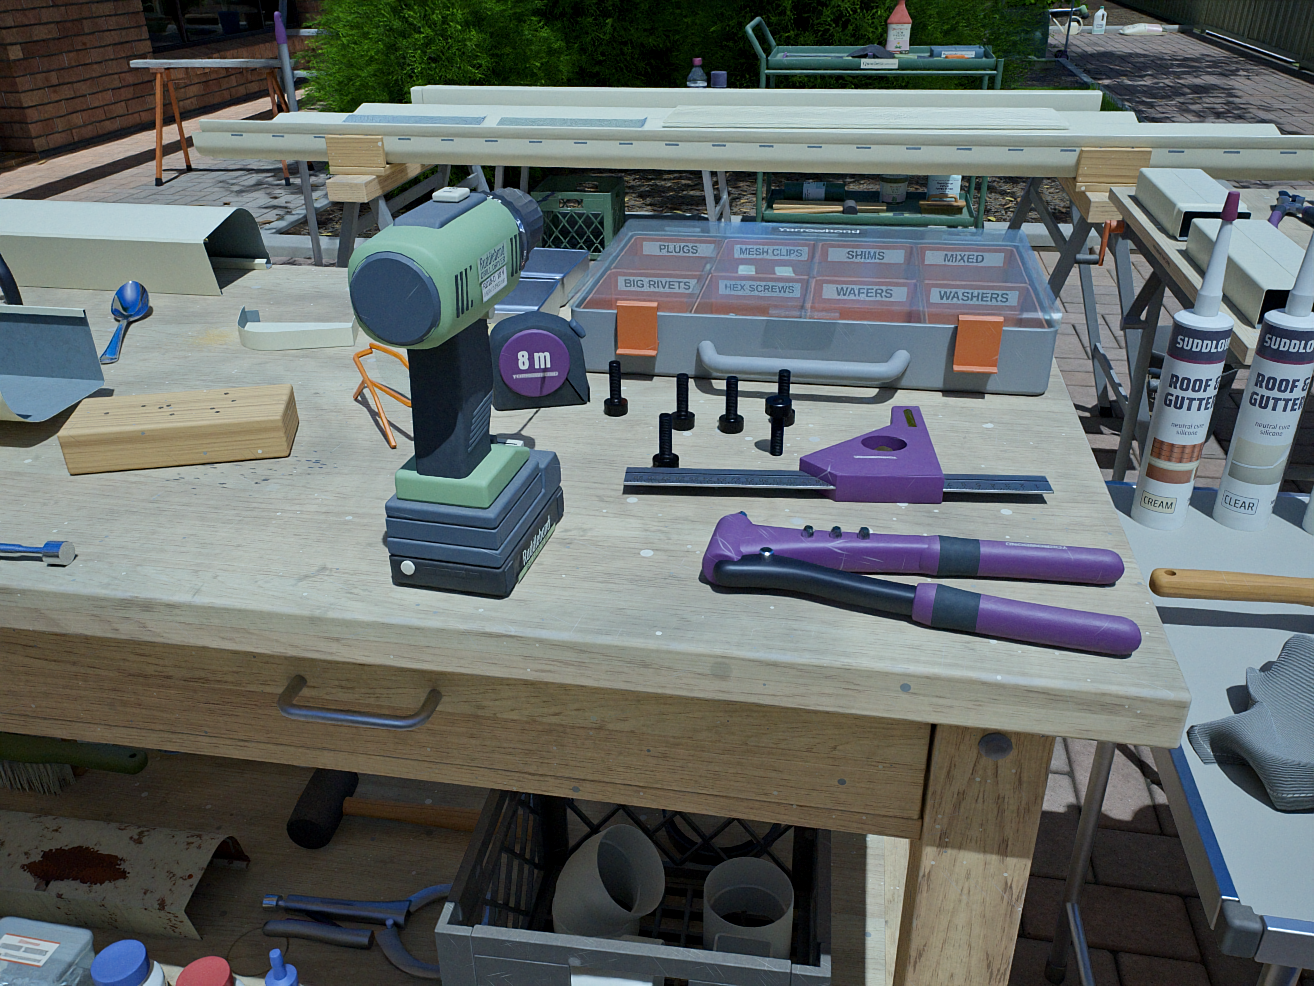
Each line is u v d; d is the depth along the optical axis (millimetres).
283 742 790
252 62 5734
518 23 4834
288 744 791
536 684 722
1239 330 1295
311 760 800
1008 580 671
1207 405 1018
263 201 5536
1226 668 881
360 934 1222
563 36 5628
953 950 754
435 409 620
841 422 884
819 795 722
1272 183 5530
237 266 1303
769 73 3970
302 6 9607
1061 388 941
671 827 1336
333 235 4754
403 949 1211
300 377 990
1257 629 928
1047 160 2171
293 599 663
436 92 2953
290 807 1425
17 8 6363
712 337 950
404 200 2800
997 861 710
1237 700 845
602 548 712
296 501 776
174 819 1410
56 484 806
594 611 647
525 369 895
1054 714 589
